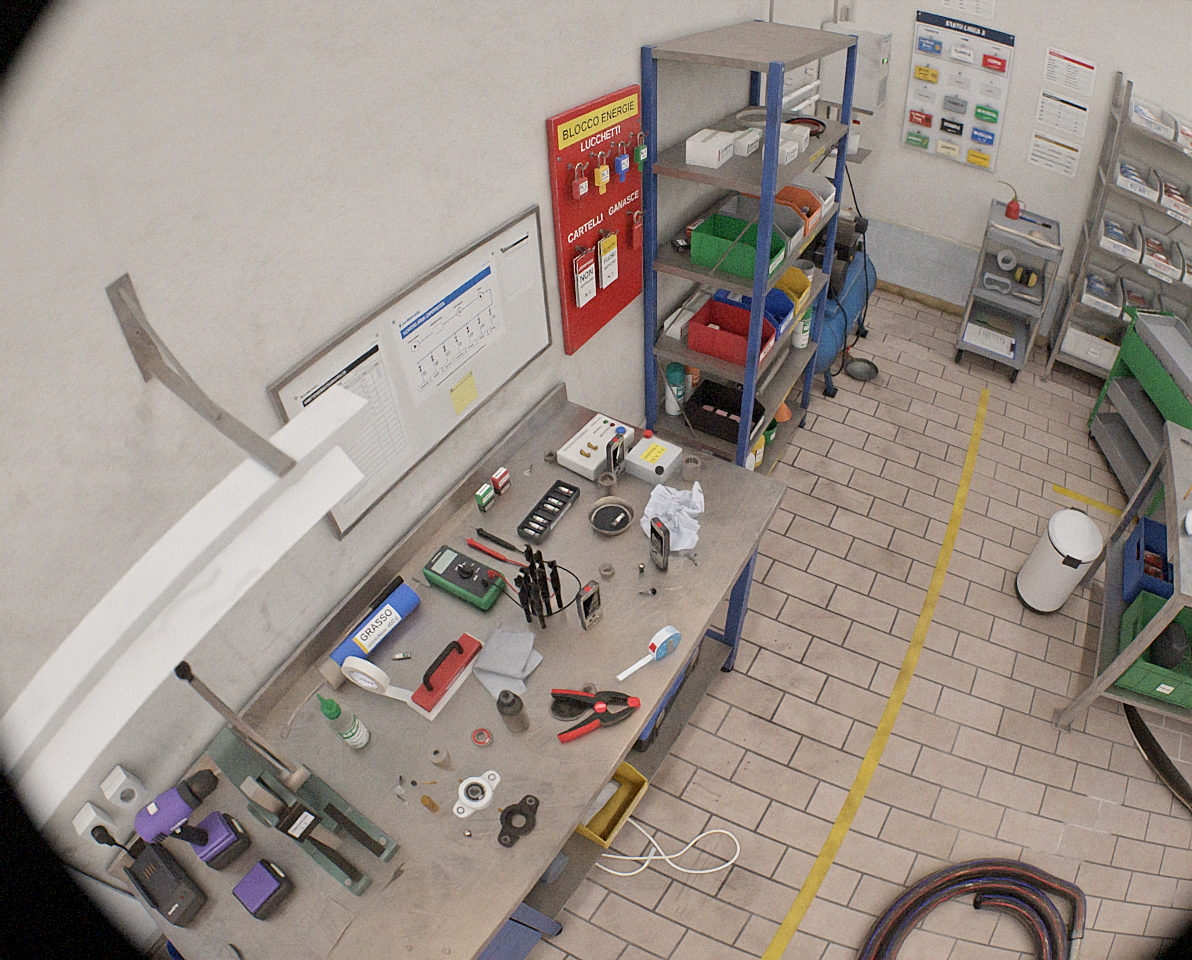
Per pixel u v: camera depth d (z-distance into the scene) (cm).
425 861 91.4
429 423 135.3
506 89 119.9
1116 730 181.6
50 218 51.4
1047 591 216.6
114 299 64.7
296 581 113.4
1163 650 164.5
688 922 150.9
